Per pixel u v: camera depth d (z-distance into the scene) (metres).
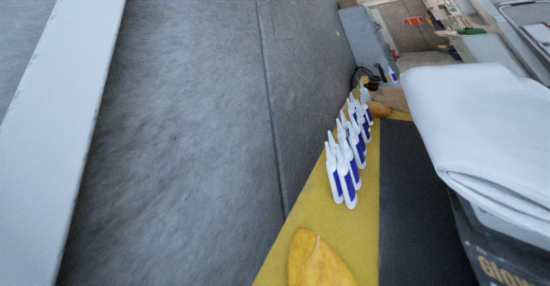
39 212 0.228
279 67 0.915
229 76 0.650
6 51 0.307
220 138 0.536
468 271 0.207
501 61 1.919
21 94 0.251
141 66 0.451
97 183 0.328
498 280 0.146
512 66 1.864
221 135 0.542
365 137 0.466
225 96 0.605
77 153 0.269
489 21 2.043
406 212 0.280
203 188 0.453
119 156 0.362
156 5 0.542
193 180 0.443
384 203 0.299
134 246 0.332
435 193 0.304
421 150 0.407
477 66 0.381
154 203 0.375
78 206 0.303
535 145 0.202
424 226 0.258
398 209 0.287
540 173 0.162
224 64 0.654
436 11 3.739
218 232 0.442
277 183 0.632
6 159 0.225
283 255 0.250
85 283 0.281
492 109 0.286
